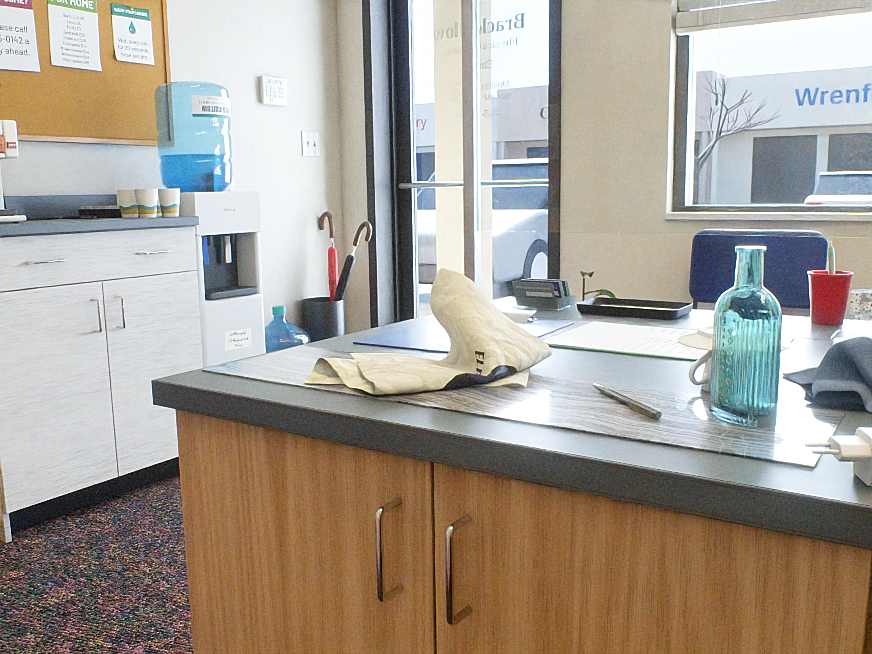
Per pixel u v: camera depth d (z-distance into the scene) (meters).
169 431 2.726
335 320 3.747
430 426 0.784
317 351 1.157
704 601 0.665
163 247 2.648
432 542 0.818
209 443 0.989
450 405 0.851
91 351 2.458
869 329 1.276
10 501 2.279
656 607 0.689
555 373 1.004
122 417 2.568
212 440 0.985
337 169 3.993
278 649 0.974
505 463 0.730
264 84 3.516
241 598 0.999
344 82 3.928
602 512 0.705
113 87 2.923
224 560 1.006
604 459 0.679
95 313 2.460
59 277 2.352
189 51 3.202
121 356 2.548
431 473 0.806
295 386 0.957
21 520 2.389
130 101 2.986
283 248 3.727
